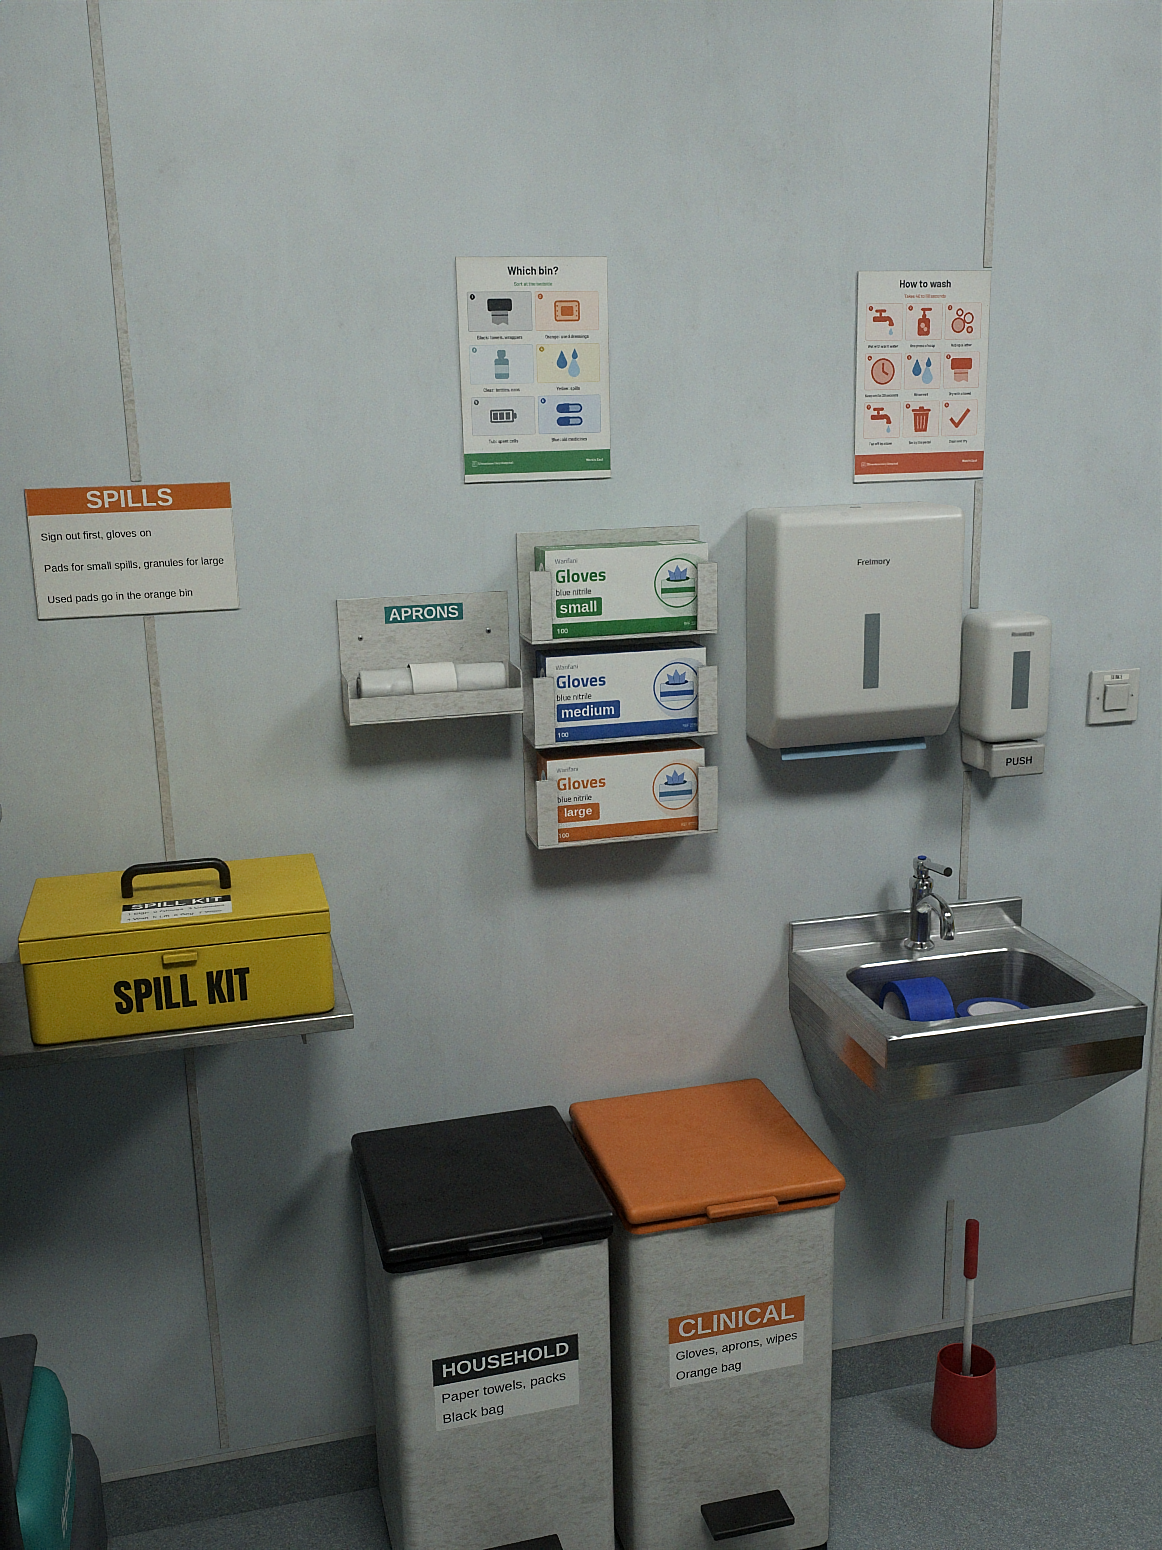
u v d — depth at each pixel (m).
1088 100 2.217
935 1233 2.611
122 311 1.960
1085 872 2.519
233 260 1.981
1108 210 2.263
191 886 1.956
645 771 2.202
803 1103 2.486
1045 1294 2.700
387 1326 2.051
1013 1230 2.650
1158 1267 2.739
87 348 1.962
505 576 2.165
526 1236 1.998
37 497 1.984
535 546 2.151
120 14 1.884
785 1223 2.115
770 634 2.167
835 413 2.230
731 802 2.332
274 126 1.956
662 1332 2.106
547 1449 2.104
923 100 2.157
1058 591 2.387
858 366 2.218
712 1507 2.166
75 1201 2.219
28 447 1.971
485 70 2.004
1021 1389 2.652
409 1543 2.086
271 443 2.044
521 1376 2.066
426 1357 2.021
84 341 1.959
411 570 2.130
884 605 2.176
